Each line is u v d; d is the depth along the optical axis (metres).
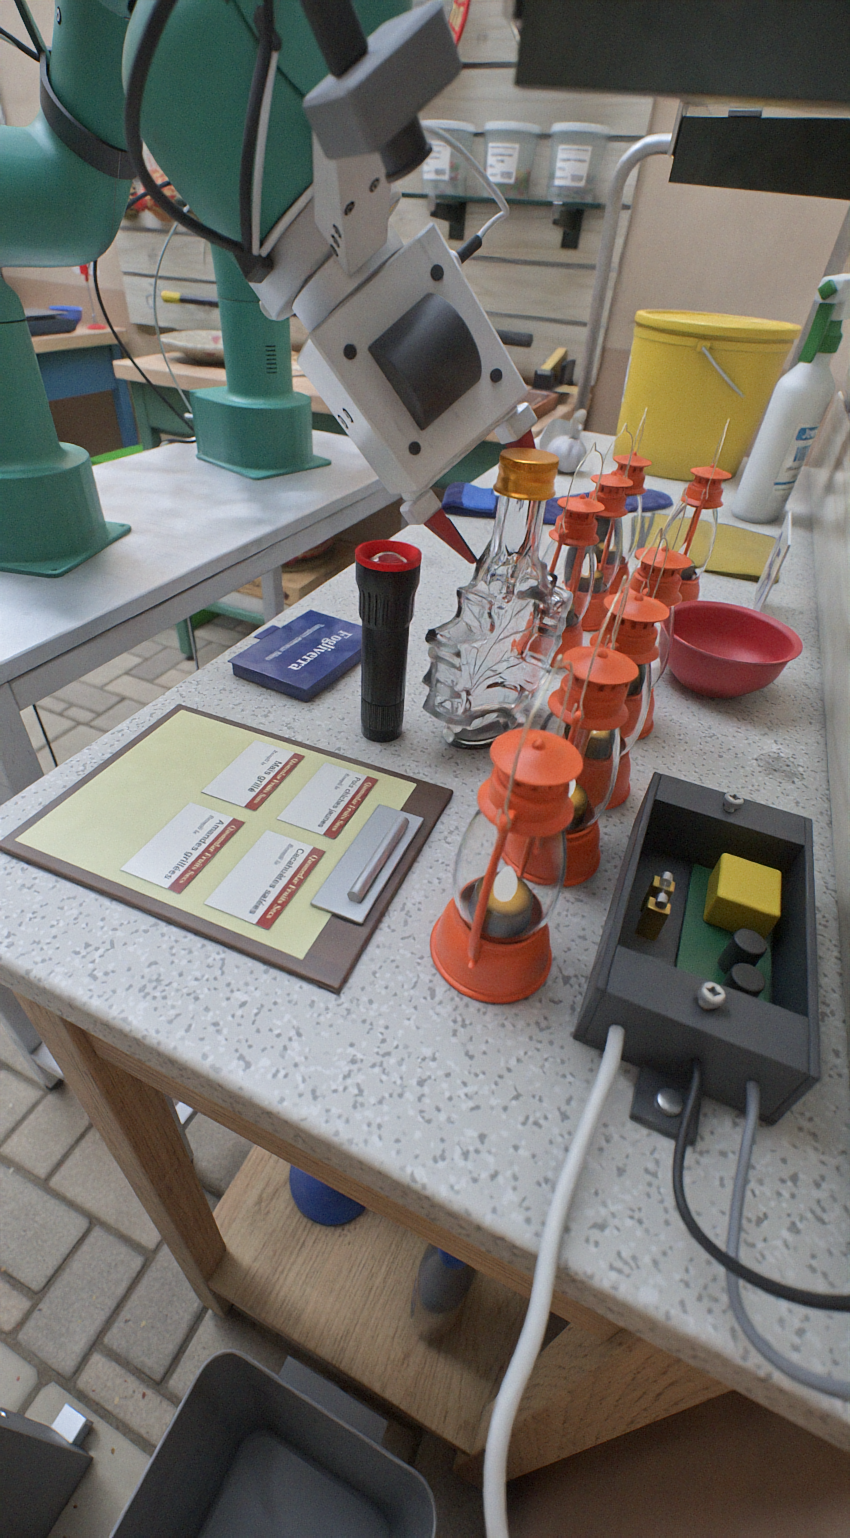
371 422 0.310
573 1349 0.380
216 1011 0.275
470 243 0.313
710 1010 0.244
